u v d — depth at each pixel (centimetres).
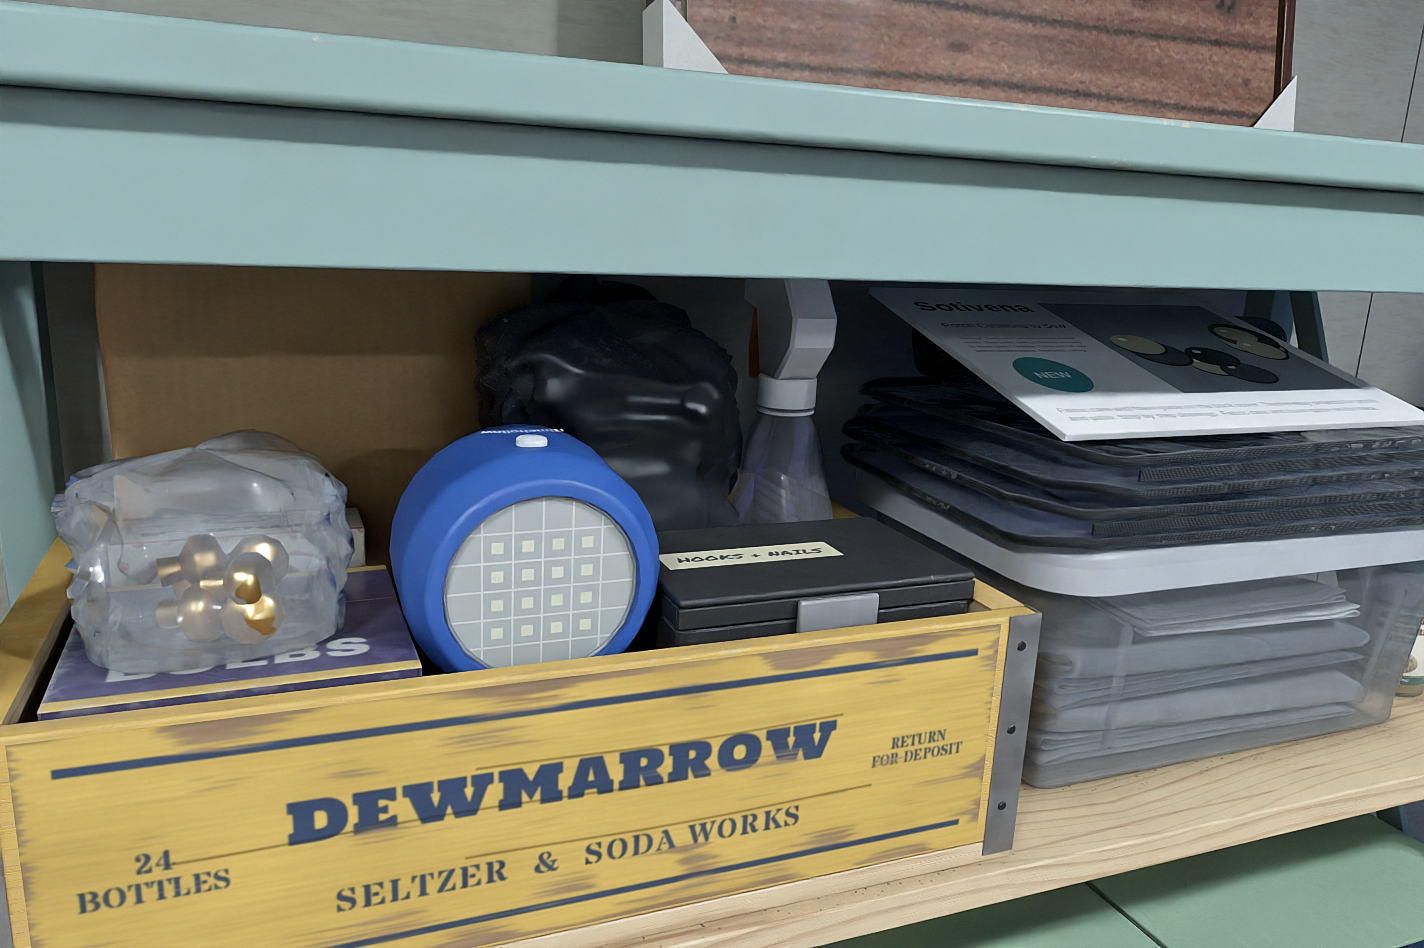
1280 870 74.6
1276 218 47.7
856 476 84.0
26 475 57.4
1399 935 68.1
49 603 44.9
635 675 41.8
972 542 89.9
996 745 50.0
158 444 53.4
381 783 38.9
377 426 56.8
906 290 67.9
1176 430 53.7
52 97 29.6
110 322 51.3
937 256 41.5
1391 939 67.7
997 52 70.3
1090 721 60.3
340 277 54.3
